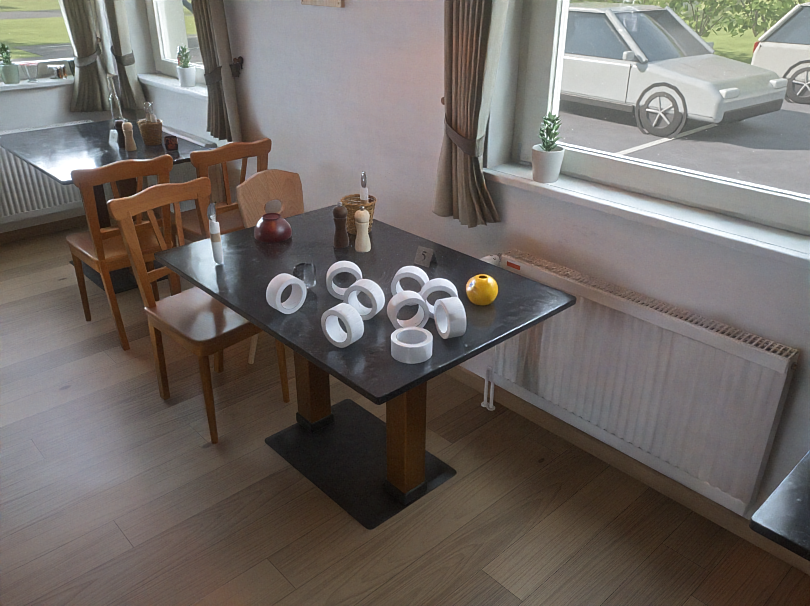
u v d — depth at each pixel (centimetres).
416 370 171.0
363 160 308.9
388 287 214.3
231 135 375.1
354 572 208.3
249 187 285.8
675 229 203.8
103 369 310.6
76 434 268.0
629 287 226.1
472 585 204.2
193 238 344.1
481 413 281.9
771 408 191.7
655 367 216.2
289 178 298.4
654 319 210.7
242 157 329.1
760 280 193.8
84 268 408.0
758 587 204.1
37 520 226.9
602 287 225.0
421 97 270.4
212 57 359.9
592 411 240.0
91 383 300.3
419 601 199.0
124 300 373.5
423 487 235.7
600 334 228.1
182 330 249.7
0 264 416.6
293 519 227.9
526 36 242.8
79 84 438.3
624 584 204.8
